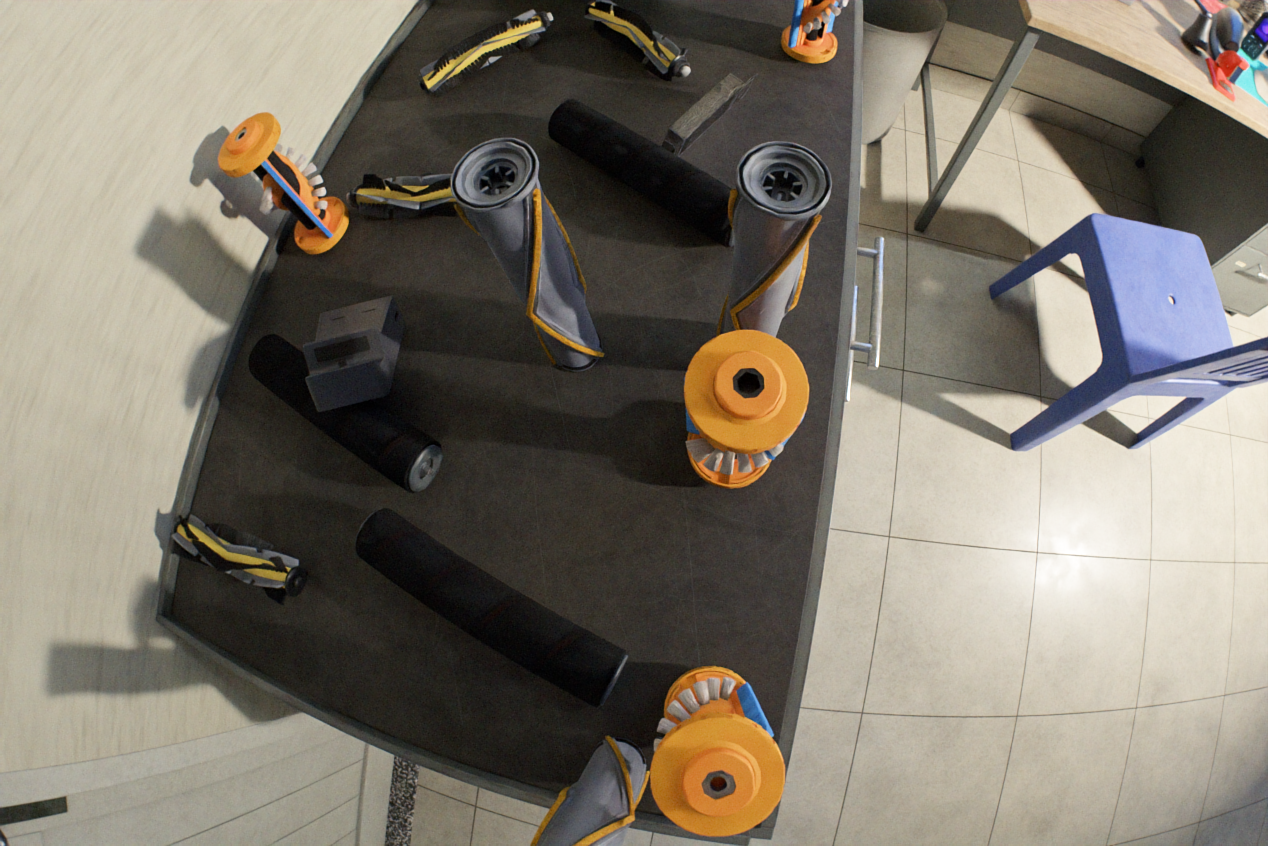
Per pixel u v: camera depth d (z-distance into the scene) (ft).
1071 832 2.971
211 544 1.208
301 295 1.601
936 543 3.871
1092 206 5.013
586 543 1.368
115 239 0.989
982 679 3.503
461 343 1.548
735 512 1.402
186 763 1.188
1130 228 3.234
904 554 3.846
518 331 1.563
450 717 1.194
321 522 1.355
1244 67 2.194
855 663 3.576
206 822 1.361
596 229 1.682
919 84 5.340
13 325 0.686
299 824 2.035
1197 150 4.106
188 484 1.332
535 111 1.859
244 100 1.354
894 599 3.733
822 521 1.408
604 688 1.111
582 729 1.203
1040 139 5.306
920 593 3.745
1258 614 3.499
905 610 3.704
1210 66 2.477
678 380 1.520
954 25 4.669
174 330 1.277
